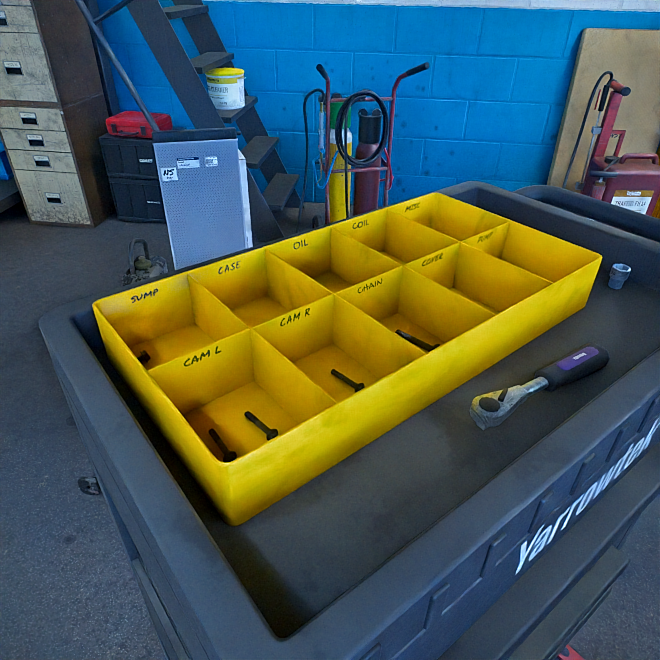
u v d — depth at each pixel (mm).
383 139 2601
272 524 396
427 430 479
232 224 2231
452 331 569
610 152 2881
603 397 445
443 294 559
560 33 2701
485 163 3132
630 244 705
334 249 689
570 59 2764
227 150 2084
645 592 1309
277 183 3083
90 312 551
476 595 393
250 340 496
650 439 558
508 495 361
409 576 312
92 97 2914
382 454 455
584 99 2771
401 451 458
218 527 394
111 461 397
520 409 503
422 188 3274
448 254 644
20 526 1438
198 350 461
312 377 532
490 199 860
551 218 785
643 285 705
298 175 3206
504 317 519
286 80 3023
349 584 359
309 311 530
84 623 1230
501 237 707
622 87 2463
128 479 369
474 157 3121
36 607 1259
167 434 447
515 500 358
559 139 2900
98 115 2986
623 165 2544
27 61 2554
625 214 802
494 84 2881
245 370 510
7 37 2502
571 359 529
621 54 2649
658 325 626
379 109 2753
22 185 2955
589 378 543
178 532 334
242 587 308
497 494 362
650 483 556
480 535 336
